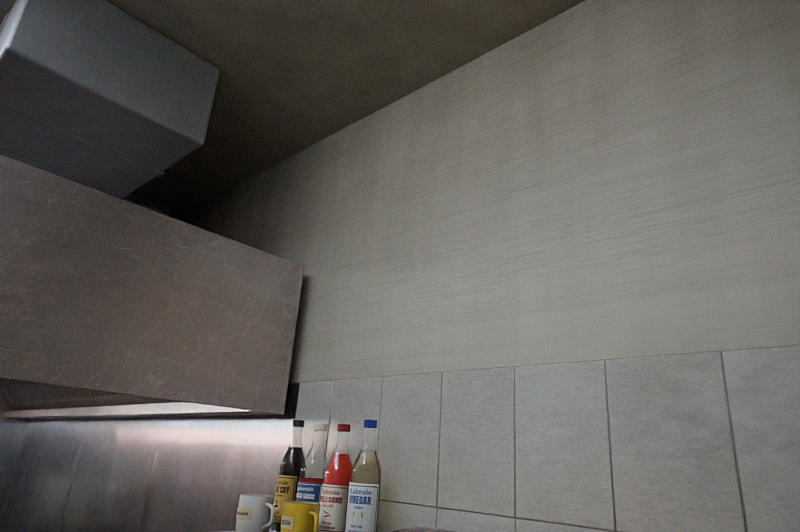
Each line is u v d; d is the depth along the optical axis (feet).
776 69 3.277
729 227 3.187
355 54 5.218
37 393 9.493
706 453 2.912
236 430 6.018
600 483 3.231
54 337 3.990
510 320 4.019
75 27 4.518
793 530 2.581
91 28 4.614
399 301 4.880
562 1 4.481
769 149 3.168
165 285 4.671
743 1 3.545
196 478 6.277
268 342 5.320
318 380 5.319
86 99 4.646
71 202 4.248
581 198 3.921
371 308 5.108
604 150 3.912
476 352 4.140
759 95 3.298
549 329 3.779
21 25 4.219
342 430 4.444
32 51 4.240
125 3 4.816
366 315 5.126
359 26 4.880
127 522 7.079
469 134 4.914
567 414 3.494
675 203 3.446
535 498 3.471
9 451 10.875
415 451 4.233
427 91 5.523
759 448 2.763
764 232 3.055
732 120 3.362
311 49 5.194
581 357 3.561
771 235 3.027
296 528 3.807
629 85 3.934
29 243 3.987
